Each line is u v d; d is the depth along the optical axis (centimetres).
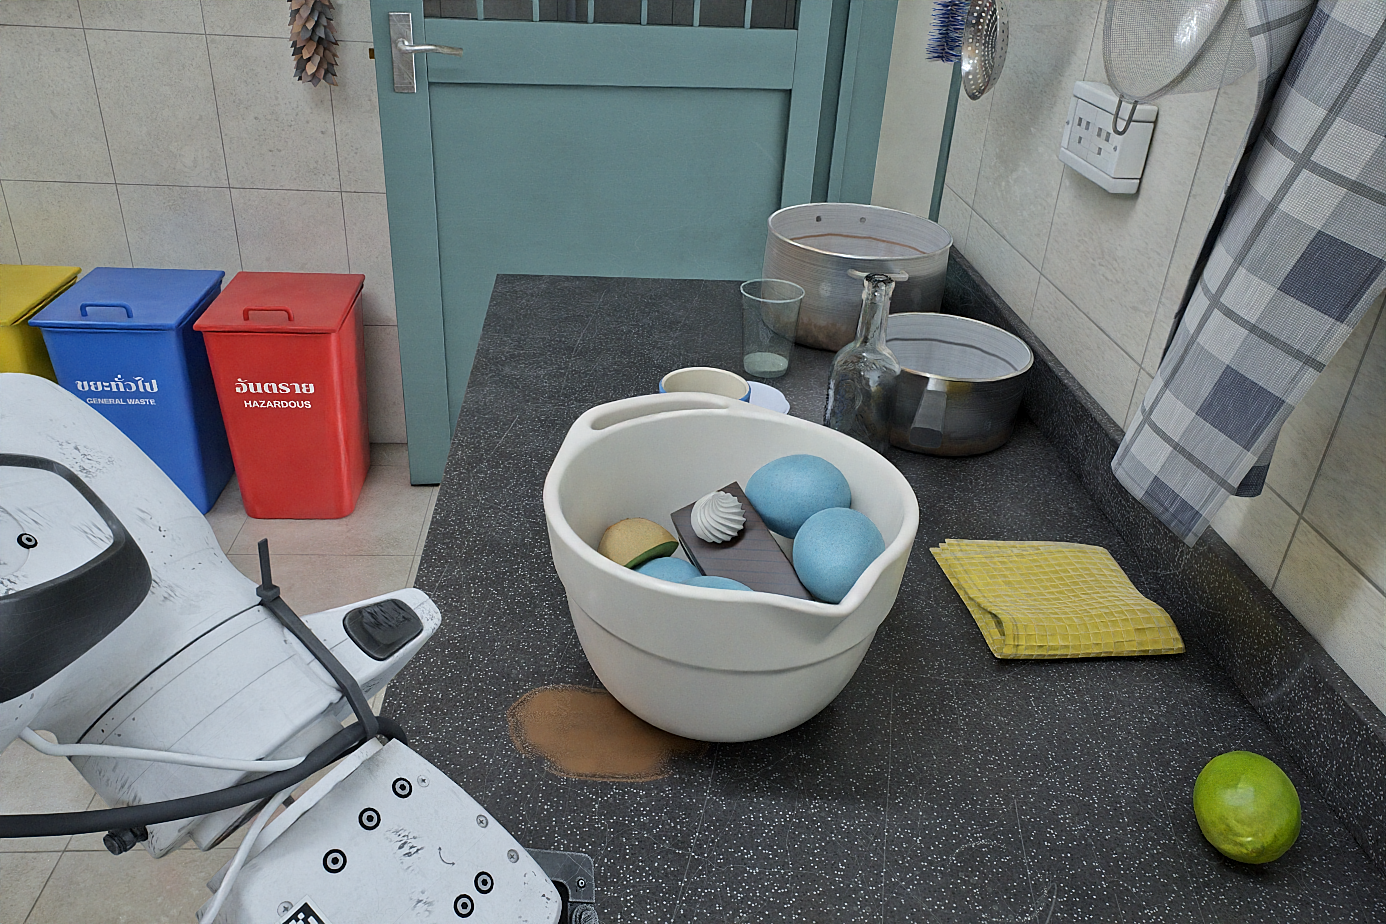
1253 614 74.9
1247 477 68.6
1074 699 74.6
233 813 36.6
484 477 96.9
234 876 35.0
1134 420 69.3
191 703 35.9
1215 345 62.2
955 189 144.8
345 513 245.9
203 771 35.5
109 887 156.5
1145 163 94.3
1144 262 94.2
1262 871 62.2
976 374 116.1
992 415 103.3
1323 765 67.5
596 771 66.2
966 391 101.1
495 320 130.1
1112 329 100.0
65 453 37.7
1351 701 65.3
